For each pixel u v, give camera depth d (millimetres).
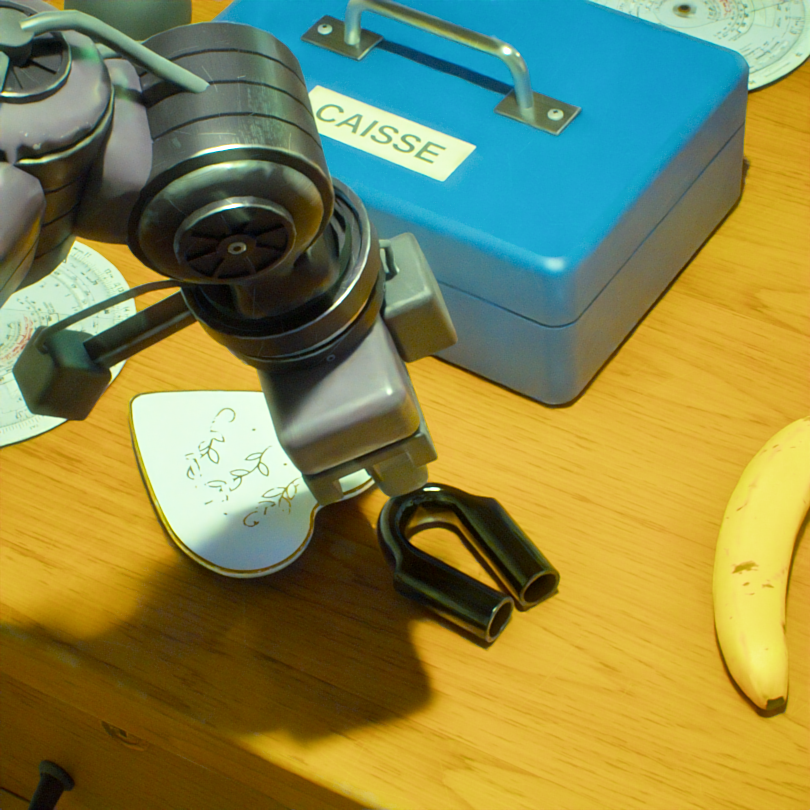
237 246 672
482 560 947
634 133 999
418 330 775
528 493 972
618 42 1046
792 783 861
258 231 673
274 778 896
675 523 955
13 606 946
